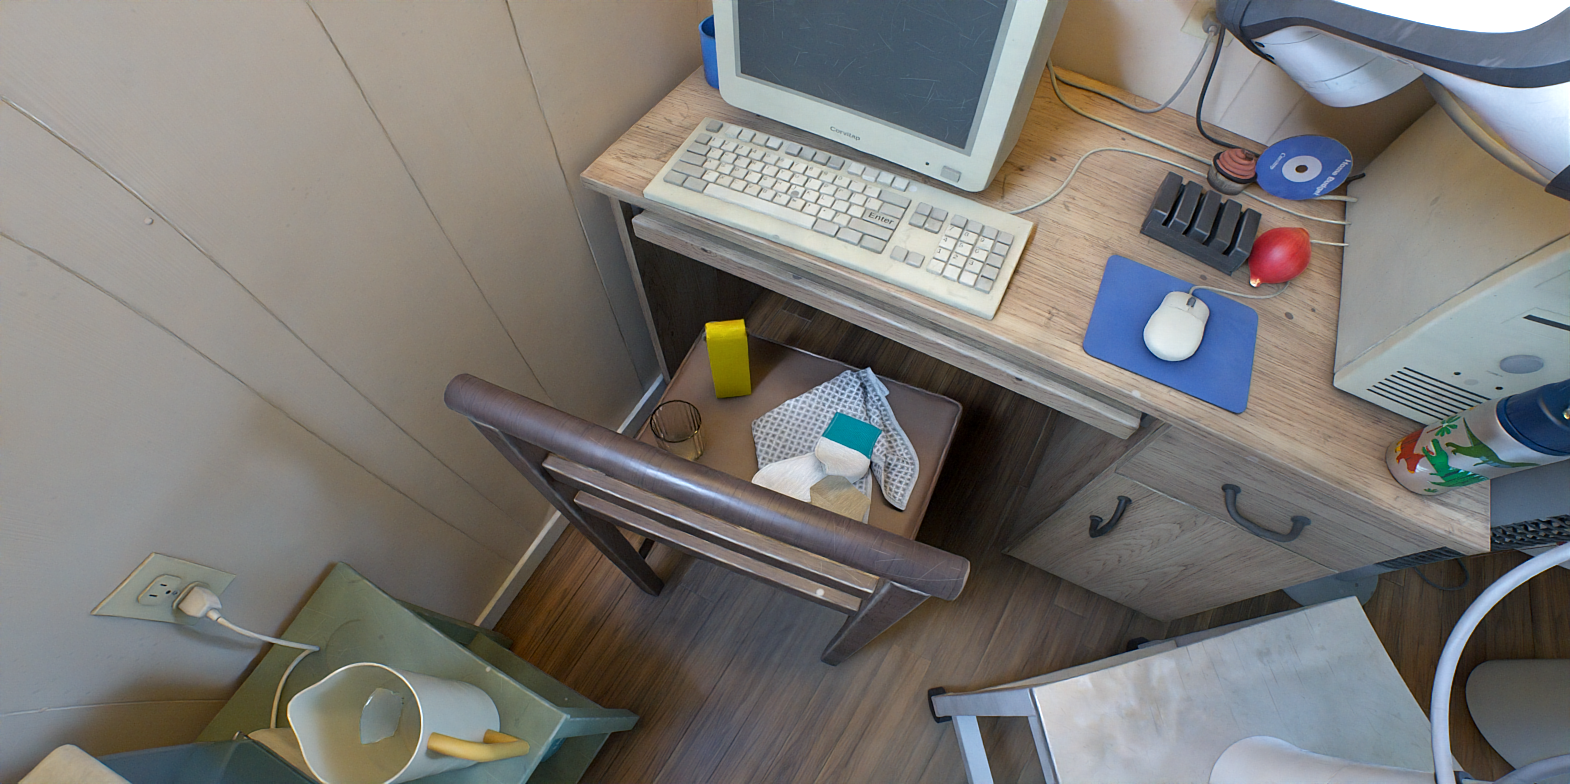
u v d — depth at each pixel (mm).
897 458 957
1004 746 1181
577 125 844
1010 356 855
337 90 521
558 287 994
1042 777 1150
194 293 491
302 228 559
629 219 986
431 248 724
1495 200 566
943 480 1450
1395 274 664
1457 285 561
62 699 539
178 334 493
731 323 874
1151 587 1120
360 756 567
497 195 780
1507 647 1243
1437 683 390
